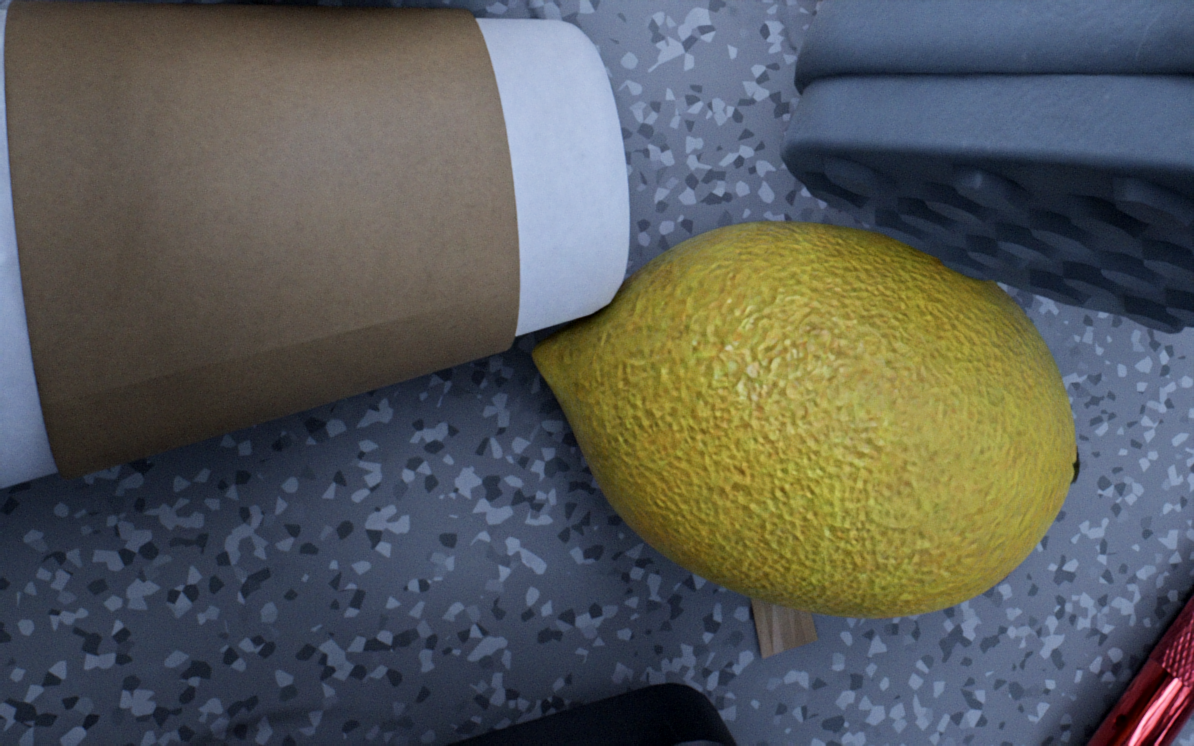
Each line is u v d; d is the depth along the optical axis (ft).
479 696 0.856
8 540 0.780
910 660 0.941
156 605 0.802
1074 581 0.978
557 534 0.871
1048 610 0.972
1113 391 0.988
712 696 0.900
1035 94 0.188
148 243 0.625
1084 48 0.184
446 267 0.689
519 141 0.709
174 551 0.805
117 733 0.796
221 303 0.641
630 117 0.887
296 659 0.825
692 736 0.793
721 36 0.905
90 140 0.624
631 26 0.887
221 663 0.812
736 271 0.767
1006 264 0.233
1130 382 0.993
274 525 0.822
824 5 0.231
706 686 0.899
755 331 0.745
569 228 0.721
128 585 0.798
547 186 0.713
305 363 0.675
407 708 0.843
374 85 0.686
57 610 0.787
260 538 0.819
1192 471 1.007
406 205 0.676
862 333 0.752
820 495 0.730
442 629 0.850
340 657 0.832
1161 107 0.171
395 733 0.841
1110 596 0.987
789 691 0.915
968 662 0.954
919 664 0.943
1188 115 0.168
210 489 0.811
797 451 0.728
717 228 0.819
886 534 0.740
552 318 0.753
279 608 0.822
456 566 0.853
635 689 0.885
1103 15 0.184
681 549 0.759
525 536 0.865
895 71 0.210
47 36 0.648
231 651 0.814
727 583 0.772
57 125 0.621
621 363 0.758
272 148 0.654
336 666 0.831
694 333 0.748
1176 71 0.172
